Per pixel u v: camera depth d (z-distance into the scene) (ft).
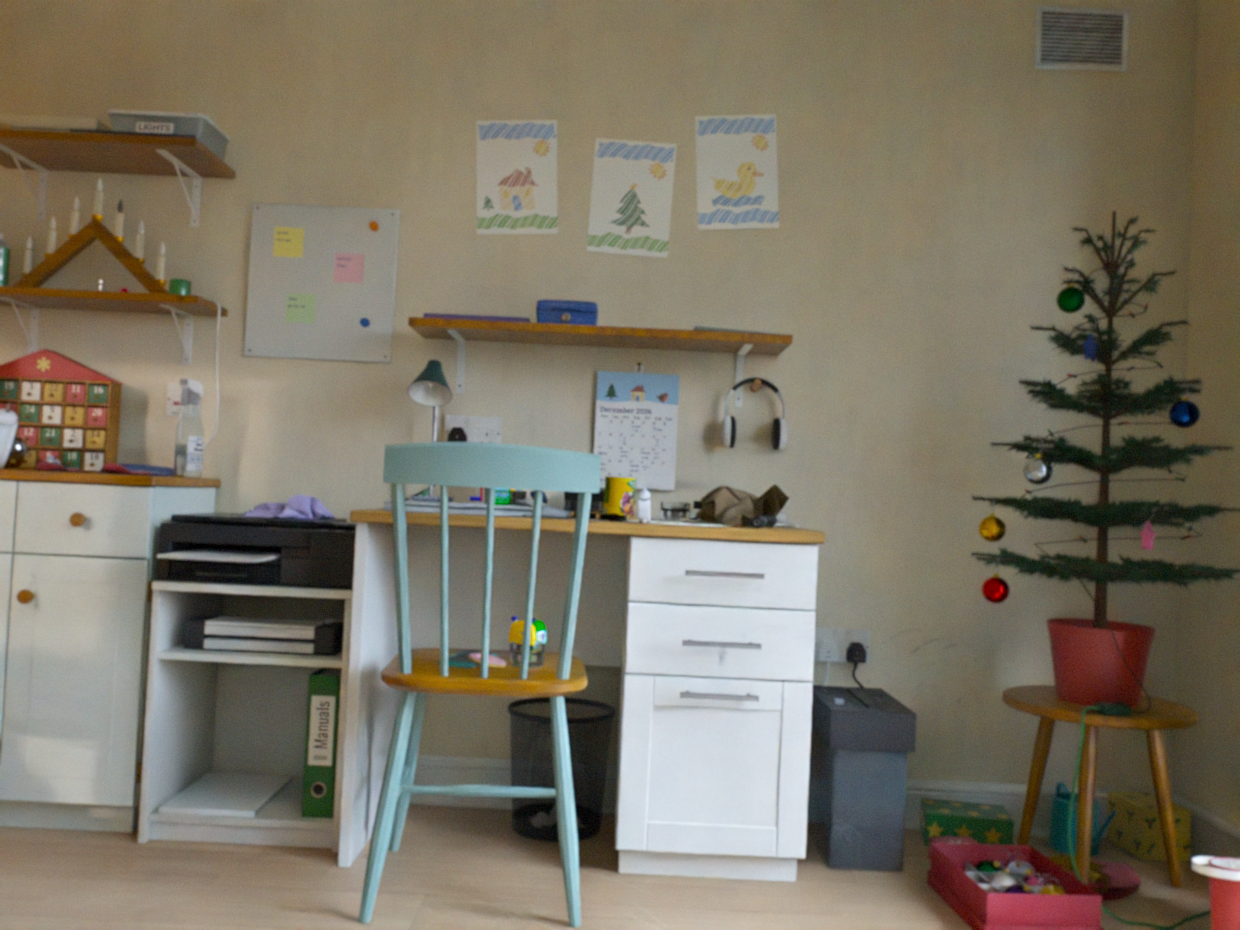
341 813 7.482
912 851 8.411
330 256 9.198
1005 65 9.265
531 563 6.646
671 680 7.484
